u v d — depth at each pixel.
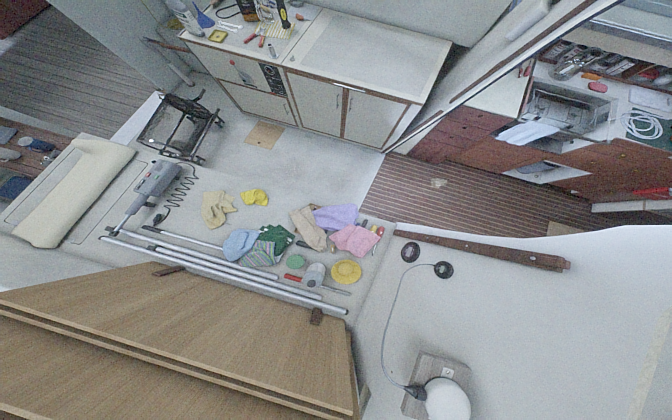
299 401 0.450
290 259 0.874
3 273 0.654
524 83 1.215
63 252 0.888
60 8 1.253
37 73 2.081
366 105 1.368
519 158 1.594
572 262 0.353
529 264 0.397
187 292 0.722
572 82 1.235
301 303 0.887
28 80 2.055
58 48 2.172
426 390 0.376
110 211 0.948
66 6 1.269
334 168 1.967
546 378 0.311
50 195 0.950
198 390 0.429
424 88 1.219
